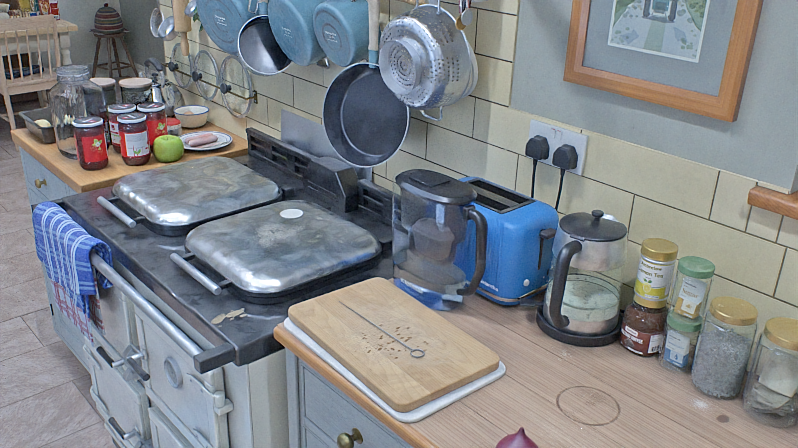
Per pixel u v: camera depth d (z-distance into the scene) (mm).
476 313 1562
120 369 2124
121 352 2043
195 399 1702
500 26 1640
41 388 2791
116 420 2265
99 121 2261
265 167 2408
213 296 1665
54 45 5074
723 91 1289
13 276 3550
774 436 1236
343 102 1961
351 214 2090
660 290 1382
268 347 1540
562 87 1566
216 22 2278
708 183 1369
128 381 2076
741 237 1348
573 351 1445
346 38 1850
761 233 1319
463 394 1304
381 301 1542
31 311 3274
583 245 1396
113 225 1984
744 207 1330
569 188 1612
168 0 2798
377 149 1926
